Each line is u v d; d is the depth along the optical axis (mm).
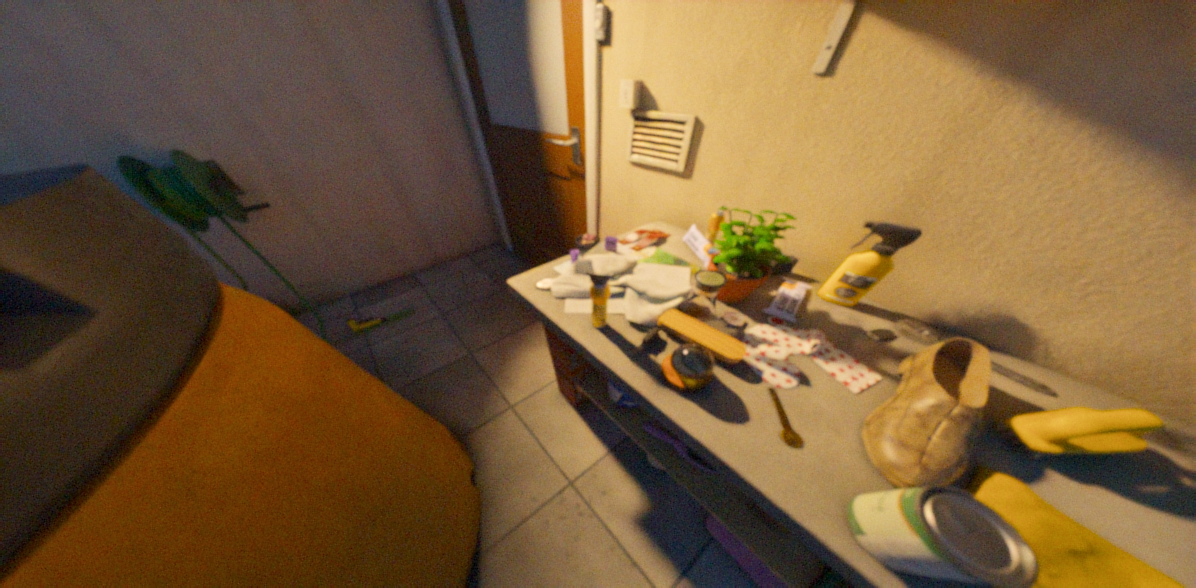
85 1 757
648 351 492
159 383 235
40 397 167
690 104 648
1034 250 385
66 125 857
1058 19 286
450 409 1157
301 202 1377
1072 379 411
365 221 1611
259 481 284
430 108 1471
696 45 570
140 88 904
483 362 1352
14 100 777
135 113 928
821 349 476
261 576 266
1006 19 310
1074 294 376
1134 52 266
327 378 453
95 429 190
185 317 280
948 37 347
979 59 338
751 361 464
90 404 191
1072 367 410
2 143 803
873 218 510
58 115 837
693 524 827
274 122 1155
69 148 885
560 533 819
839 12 401
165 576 206
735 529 616
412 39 1258
